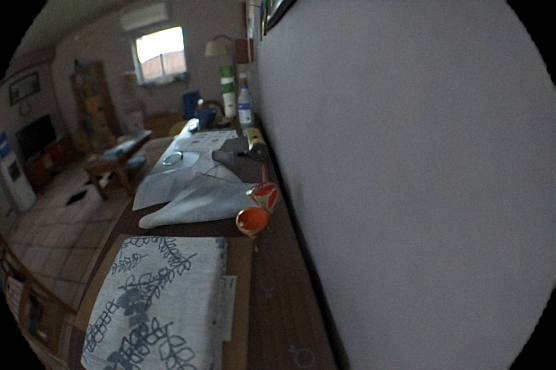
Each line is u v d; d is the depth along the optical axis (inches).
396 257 3.14
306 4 5.14
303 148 8.67
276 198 8.72
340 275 5.90
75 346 3.76
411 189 2.69
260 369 4.97
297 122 9.06
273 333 6.11
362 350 4.27
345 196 5.13
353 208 4.74
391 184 3.18
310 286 7.81
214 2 81.61
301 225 10.97
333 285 6.60
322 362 5.09
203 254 8.04
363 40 3.06
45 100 68.64
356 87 3.76
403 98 2.52
